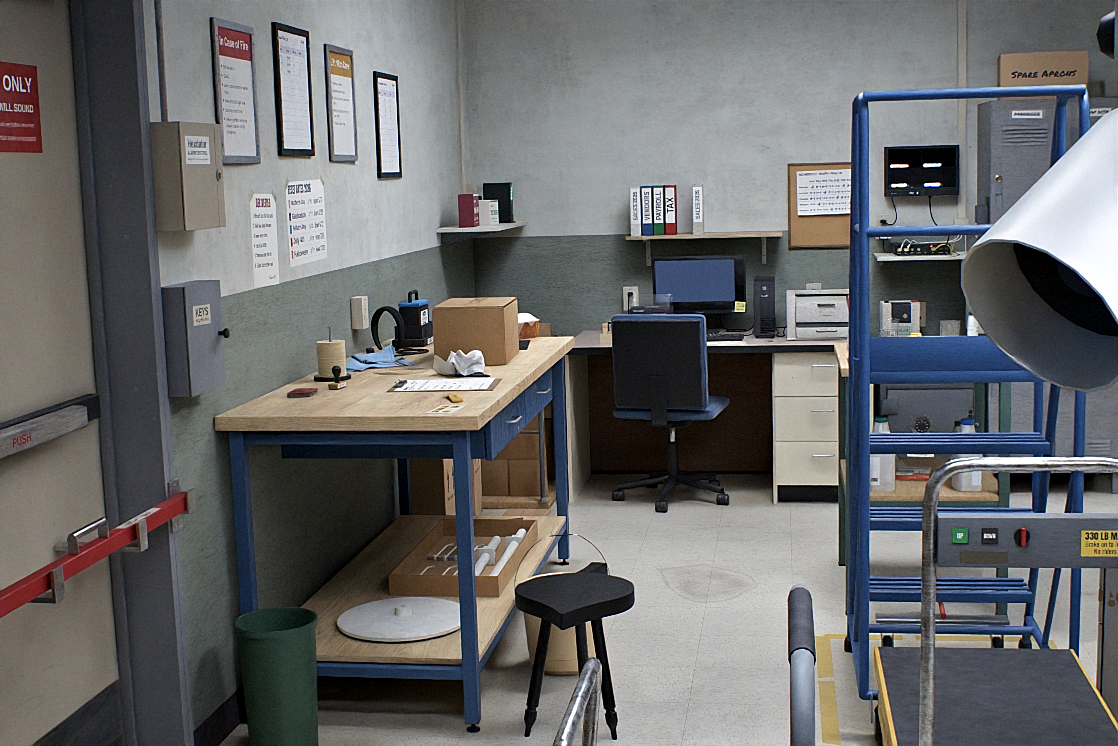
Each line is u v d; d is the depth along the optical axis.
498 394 4.118
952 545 2.697
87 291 3.490
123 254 3.482
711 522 6.187
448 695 4.216
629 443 7.201
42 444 3.268
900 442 4.019
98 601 3.528
